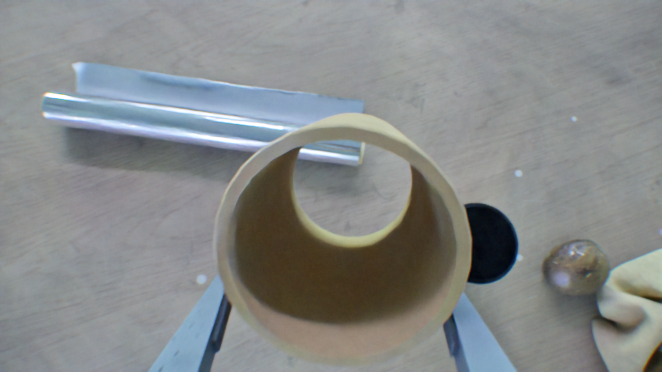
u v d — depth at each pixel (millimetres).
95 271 360
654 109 414
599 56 422
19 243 362
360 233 377
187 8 411
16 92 387
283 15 414
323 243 227
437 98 405
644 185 398
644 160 403
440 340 362
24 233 363
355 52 410
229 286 129
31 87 389
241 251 141
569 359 364
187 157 383
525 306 371
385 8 421
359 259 211
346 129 115
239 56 404
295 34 411
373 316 152
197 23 408
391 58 411
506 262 299
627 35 428
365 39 414
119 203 372
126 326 353
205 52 403
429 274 147
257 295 140
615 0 435
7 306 351
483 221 303
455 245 121
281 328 136
